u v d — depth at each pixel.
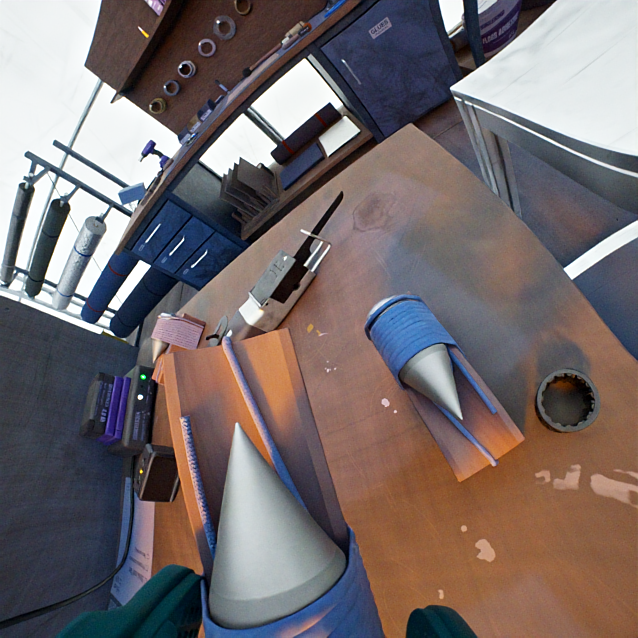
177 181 1.571
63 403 0.450
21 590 0.302
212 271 2.210
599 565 0.093
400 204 0.268
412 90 1.307
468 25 1.005
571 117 0.172
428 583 0.127
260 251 0.408
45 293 3.281
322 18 1.049
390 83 1.270
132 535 0.346
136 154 2.240
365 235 0.282
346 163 1.938
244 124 2.263
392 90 1.304
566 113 0.176
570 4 0.217
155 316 3.336
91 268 3.170
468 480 0.143
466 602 0.112
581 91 0.175
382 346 0.149
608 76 0.166
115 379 0.420
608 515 0.096
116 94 1.357
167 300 3.247
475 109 0.278
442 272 0.211
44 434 0.395
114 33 1.250
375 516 0.167
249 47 1.473
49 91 1.620
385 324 0.148
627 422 0.102
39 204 2.291
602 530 0.095
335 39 1.058
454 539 0.131
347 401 0.220
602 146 0.152
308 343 0.273
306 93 2.119
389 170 0.299
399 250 0.247
